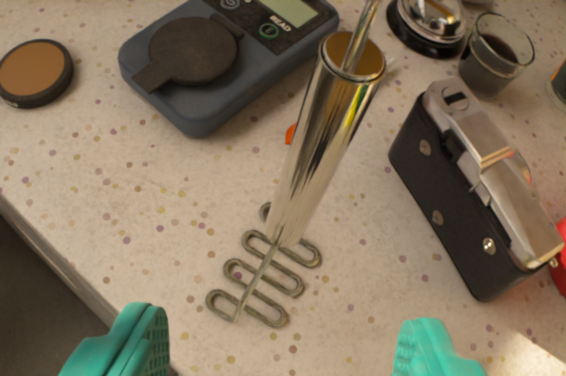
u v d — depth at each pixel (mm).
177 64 350
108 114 388
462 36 387
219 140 379
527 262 268
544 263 276
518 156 304
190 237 358
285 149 376
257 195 366
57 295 1285
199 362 335
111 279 352
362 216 360
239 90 357
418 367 105
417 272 348
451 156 298
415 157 334
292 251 354
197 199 366
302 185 204
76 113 389
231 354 336
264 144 377
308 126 168
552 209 359
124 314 133
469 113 287
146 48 369
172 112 358
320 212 361
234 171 371
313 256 353
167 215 363
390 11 407
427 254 351
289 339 338
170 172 372
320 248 354
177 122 365
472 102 291
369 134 378
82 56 405
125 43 372
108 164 376
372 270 349
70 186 372
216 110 353
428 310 340
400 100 387
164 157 376
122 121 386
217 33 358
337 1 419
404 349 125
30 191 372
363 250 353
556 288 341
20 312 1276
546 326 333
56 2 426
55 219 365
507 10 422
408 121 325
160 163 375
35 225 364
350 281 347
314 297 345
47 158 379
